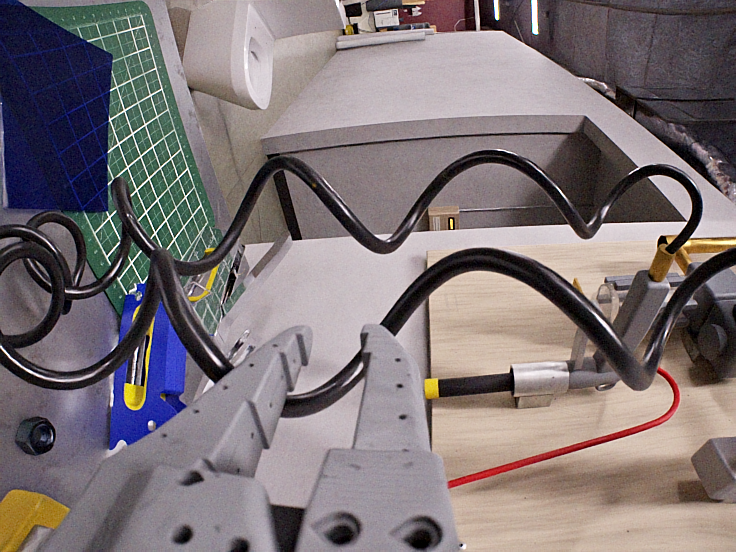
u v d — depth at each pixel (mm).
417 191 3171
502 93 3117
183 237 449
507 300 486
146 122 373
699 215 217
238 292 403
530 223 3243
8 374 211
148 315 162
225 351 511
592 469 307
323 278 596
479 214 3244
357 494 51
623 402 350
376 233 3461
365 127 2824
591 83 4042
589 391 369
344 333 507
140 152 367
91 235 301
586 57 5842
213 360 110
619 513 270
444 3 11736
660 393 346
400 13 12132
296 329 118
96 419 291
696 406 323
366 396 88
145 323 163
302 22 1930
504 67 3875
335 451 61
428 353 464
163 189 410
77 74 268
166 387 309
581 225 208
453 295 507
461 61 4255
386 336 110
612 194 240
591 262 513
